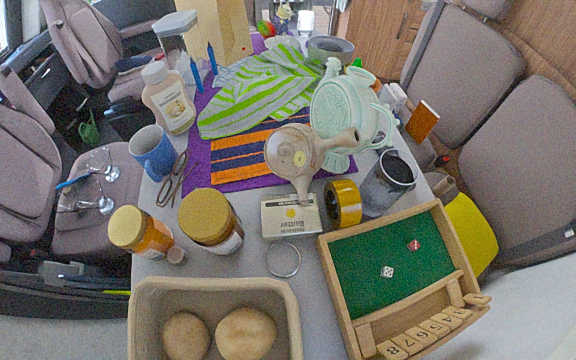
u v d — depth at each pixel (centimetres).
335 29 175.4
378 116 31.9
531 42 37.8
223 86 55.2
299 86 54.4
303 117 49.9
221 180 40.1
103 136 143.5
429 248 33.5
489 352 19.2
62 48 59.3
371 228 34.2
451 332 21.5
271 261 33.2
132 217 25.0
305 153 32.6
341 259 32.7
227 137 45.9
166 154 37.0
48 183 55.8
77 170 70.8
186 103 42.5
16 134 41.5
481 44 50.5
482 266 50.2
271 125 48.1
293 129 33.2
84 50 76.8
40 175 52.1
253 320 24.3
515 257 48.6
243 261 33.0
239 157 43.1
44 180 53.9
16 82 37.0
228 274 31.7
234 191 39.5
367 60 170.9
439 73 75.1
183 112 42.7
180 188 39.5
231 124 46.4
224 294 29.5
